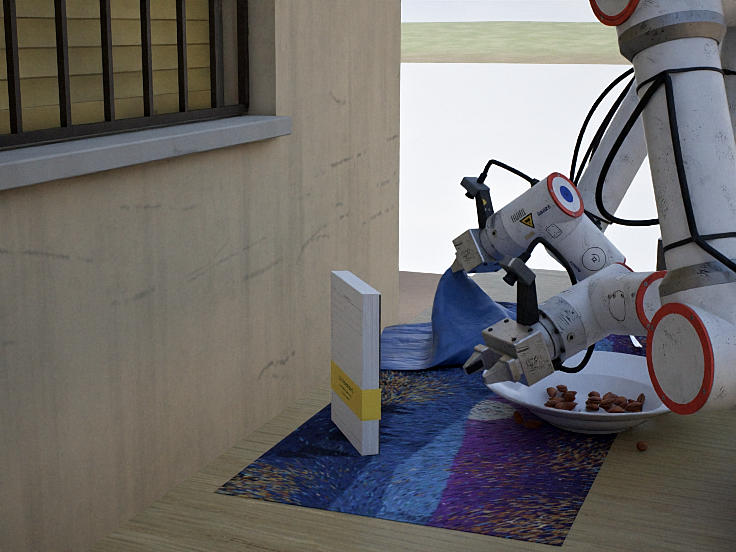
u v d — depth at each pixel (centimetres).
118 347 186.4
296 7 238.9
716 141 122.8
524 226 181.8
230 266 220.3
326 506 133.5
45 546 172.2
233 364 224.6
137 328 191.3
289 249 244.7
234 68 235.2
